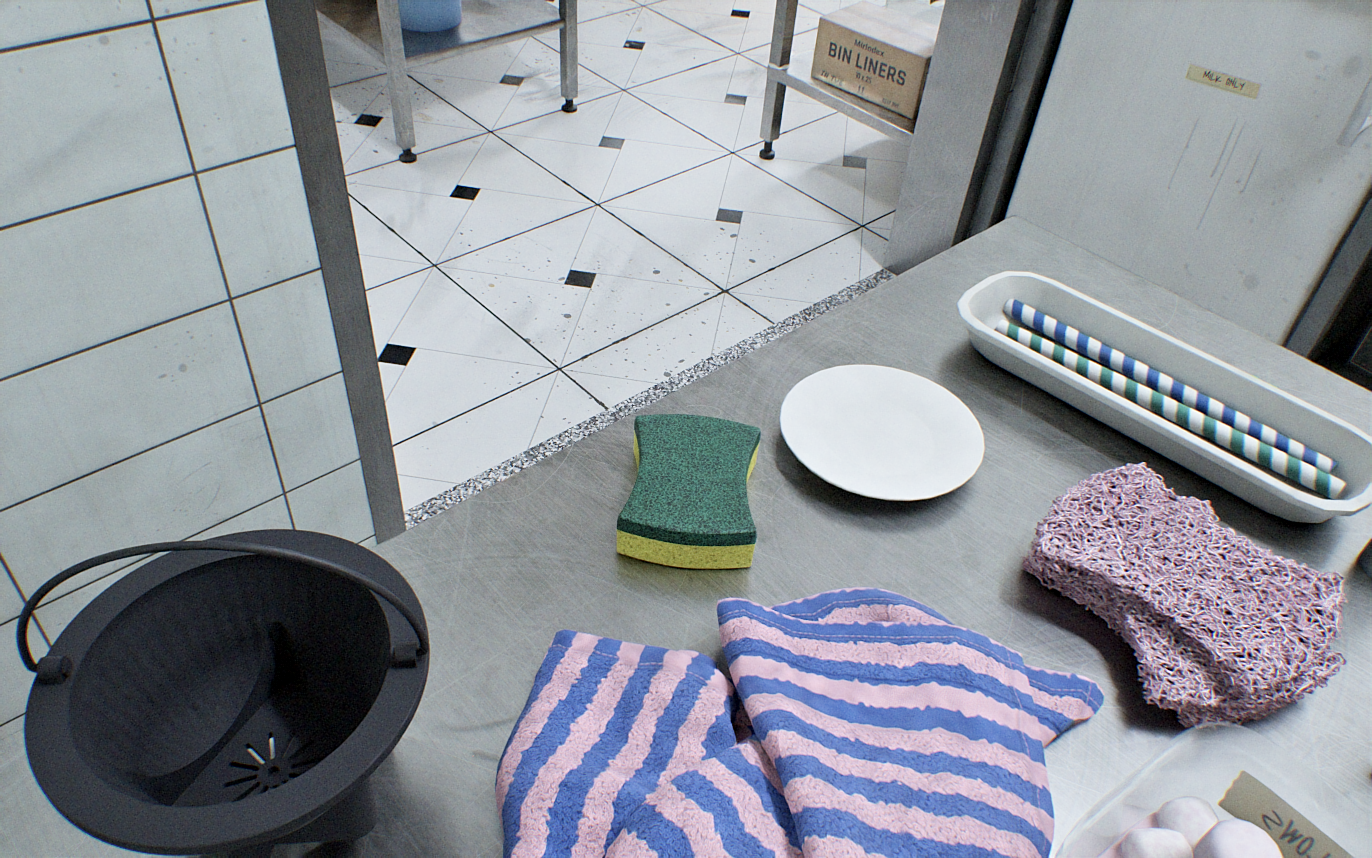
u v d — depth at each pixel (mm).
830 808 383
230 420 1232
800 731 415
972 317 659
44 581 1185
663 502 527
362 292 1255
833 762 409
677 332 2155
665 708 445
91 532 1191
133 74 959
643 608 512
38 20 887
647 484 536
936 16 2867
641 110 2900
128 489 1192
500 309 2179
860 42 2399
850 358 671
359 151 2634
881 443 603
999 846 390
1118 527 524
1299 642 476
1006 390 655
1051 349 665
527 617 504
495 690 473
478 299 2200
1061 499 539
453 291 2216
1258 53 1678
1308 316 1770
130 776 374
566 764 418
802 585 528
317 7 2649
